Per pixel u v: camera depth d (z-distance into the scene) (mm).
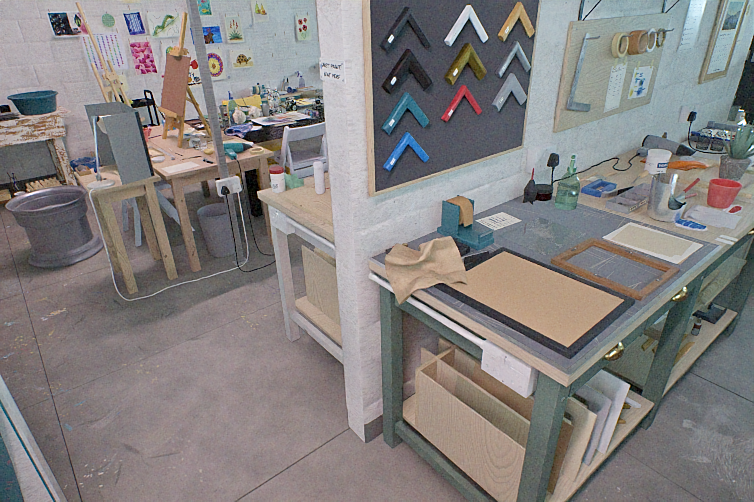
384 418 1960
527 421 1528
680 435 2017
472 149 1744
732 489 1793
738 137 2124
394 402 1879
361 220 1548
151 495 1837
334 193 1567
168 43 5330
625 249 1582
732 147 2145
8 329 2820
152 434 2099
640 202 1911
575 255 1583
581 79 2044
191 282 3241
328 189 2211
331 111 1430
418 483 1851
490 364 1301
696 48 2741
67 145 5085
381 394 1974
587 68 2044
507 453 1500
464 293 1377
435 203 1760
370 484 1853
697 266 1503
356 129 1405
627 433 1847
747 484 1810
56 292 3174
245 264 3445
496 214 1901
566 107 2047
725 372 2342
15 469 1241
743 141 2079
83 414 2213
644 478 1844
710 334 2354
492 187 1947
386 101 1411
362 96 1375
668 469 1876
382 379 1866
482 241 1632
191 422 2153
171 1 5226
